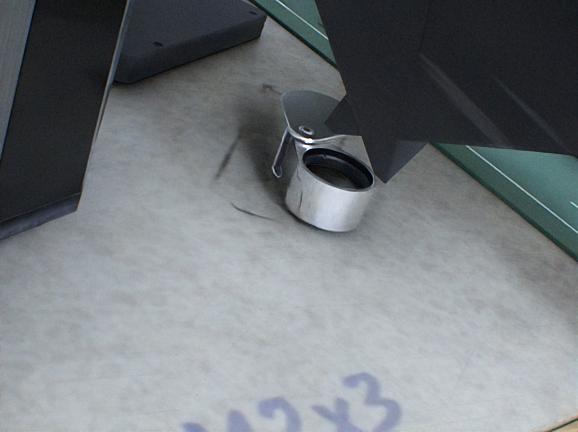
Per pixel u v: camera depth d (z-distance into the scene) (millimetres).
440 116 71
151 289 246
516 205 353
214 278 258
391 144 84
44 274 237
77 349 218
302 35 432
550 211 358
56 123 218
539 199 364
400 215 322
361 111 84
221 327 242
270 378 231
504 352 273
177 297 246
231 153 321
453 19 58
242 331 243
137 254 256
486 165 375
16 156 213
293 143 305
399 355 256
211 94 355
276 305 257
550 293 310
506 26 53
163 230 270
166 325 235
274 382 230
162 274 252
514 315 291
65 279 238
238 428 213
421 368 254
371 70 75
